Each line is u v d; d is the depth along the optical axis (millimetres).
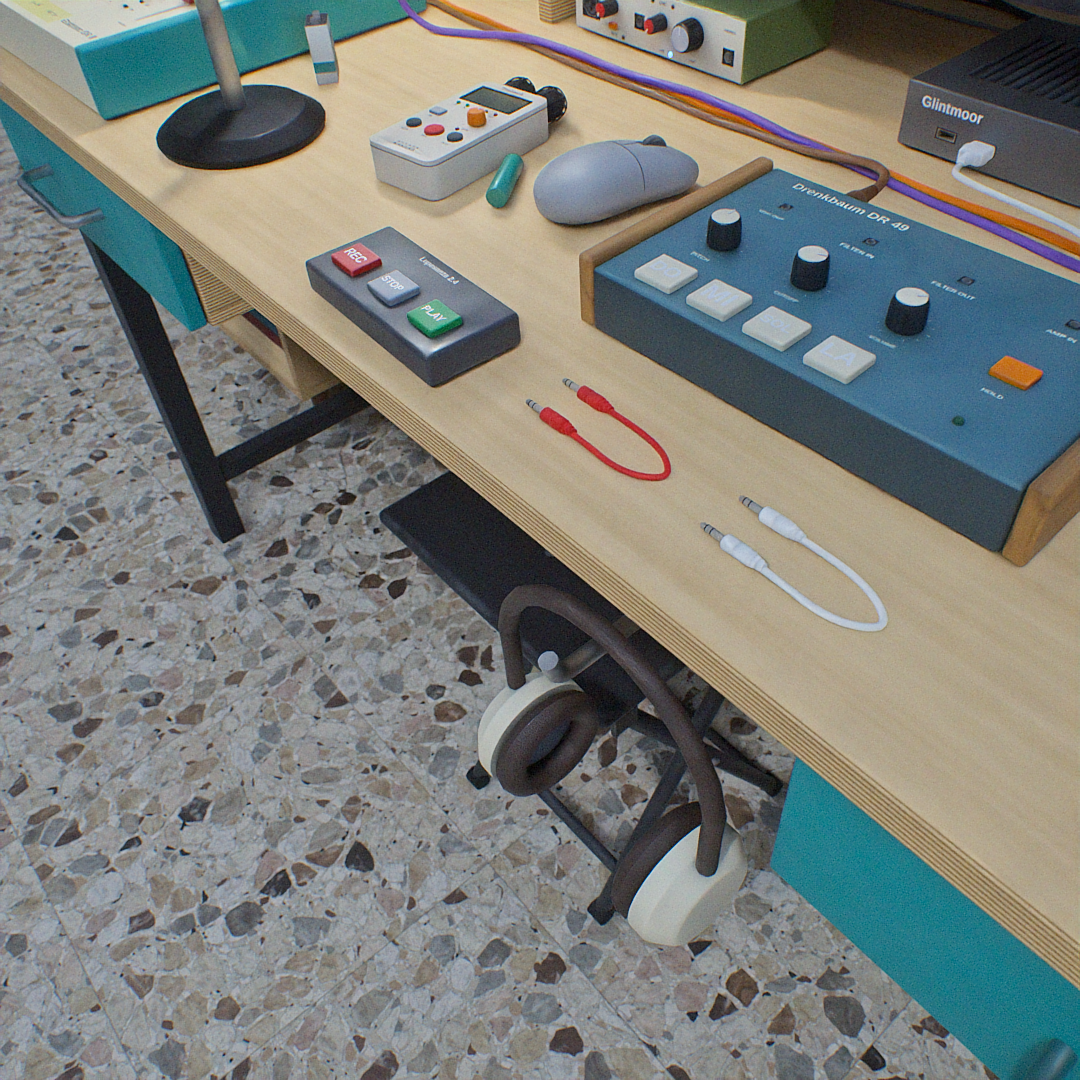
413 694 1274
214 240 629
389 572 1425
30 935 1080
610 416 485
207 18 676
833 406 428
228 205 661
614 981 1011
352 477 1572
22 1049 998
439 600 1382
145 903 1098
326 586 1413
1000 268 483
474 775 1163
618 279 496
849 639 383
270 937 1063
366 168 688
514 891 1083
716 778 462
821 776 367
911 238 506
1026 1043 372
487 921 1062
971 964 374
